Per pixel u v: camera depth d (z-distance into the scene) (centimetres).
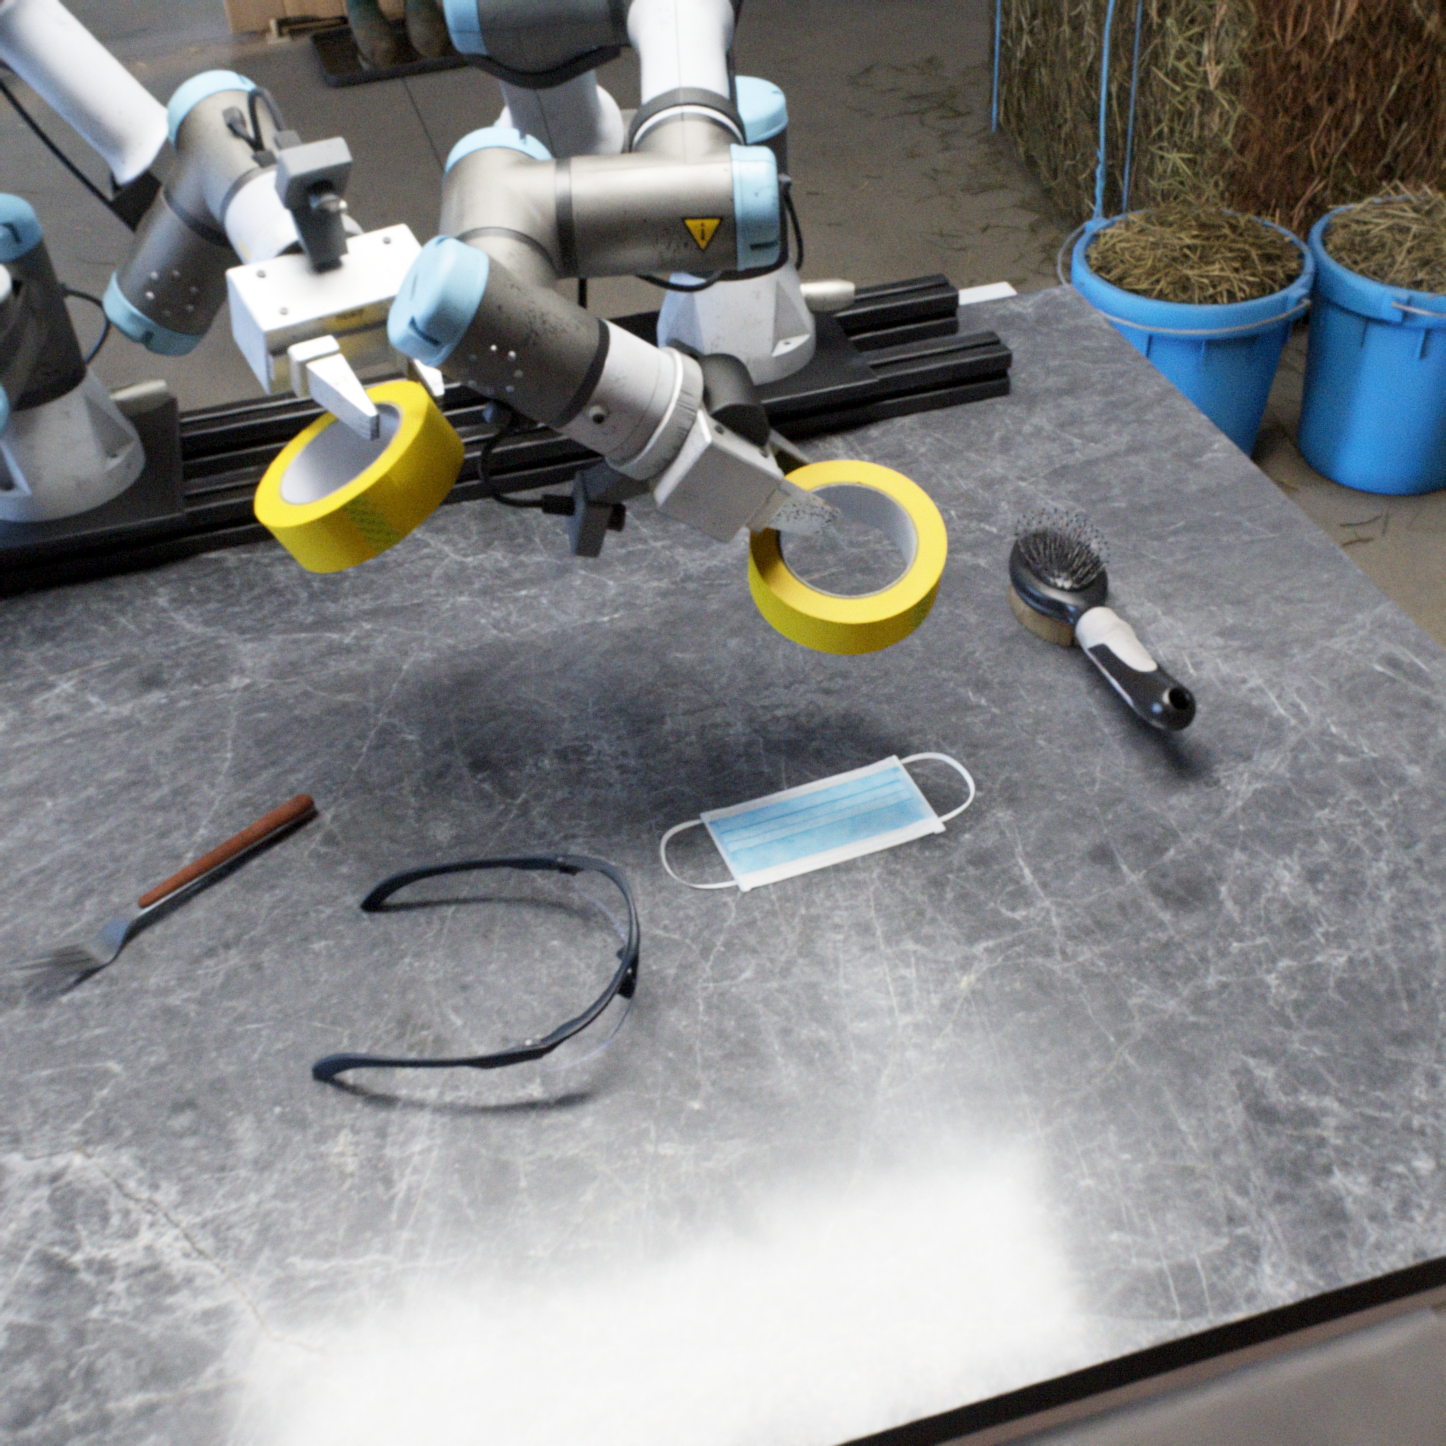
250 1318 75.3
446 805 100.7
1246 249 227.9
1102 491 122.8
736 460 85.0
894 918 91.7
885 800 98.7
